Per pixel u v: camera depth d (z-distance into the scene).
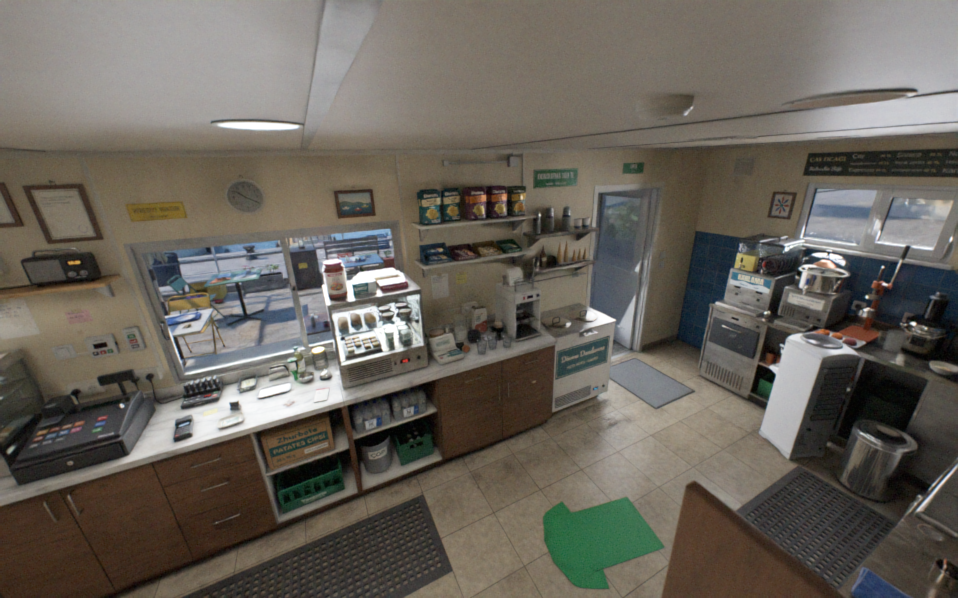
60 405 1.923
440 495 2.646
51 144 1.436
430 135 1.470
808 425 2.777
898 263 2.893
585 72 0.505
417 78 0.515
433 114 0.877
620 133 1.620
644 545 2.261
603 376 3.547
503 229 3.137
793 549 2.219
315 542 2.330
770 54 0.440
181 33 0.326
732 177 3.898
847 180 3.084
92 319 2.066
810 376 2.666
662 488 2.656
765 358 3.465
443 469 2.872
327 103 0.665
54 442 1.780
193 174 2.084
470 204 2.715
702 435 3.156
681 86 0.619
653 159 3.709
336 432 2.595
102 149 1.794
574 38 0.366
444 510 2.530
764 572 0.337
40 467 1.712
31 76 0.454
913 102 0.882
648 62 0.462
